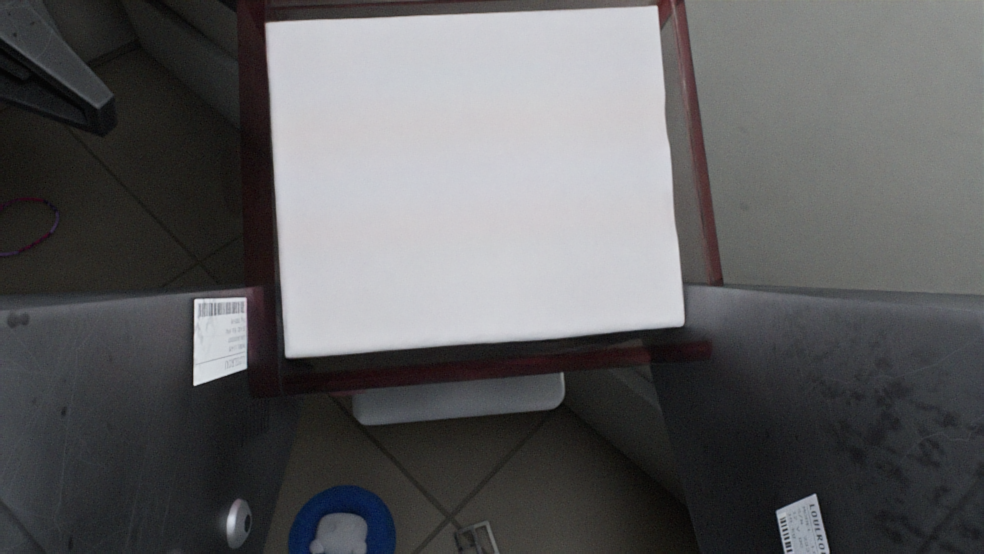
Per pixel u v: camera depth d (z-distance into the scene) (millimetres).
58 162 630
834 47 215
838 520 59
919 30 194
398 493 457
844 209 247
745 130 257
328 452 473
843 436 58
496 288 102
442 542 439
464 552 436
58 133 653
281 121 101
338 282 100
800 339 66
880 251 247
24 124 659
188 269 562
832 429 60
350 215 101
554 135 103
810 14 214
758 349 76
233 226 591
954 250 226
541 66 104
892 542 52
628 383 414
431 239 101
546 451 478
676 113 276
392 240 101
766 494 74
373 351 101
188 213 598
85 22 693
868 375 55
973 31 185
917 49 198
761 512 76
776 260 285
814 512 63
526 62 104
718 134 267
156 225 589
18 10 131
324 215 100
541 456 475
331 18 429
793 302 68
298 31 101
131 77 705
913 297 61
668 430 113
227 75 592
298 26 101
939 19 189
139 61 721
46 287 548
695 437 99
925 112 207
